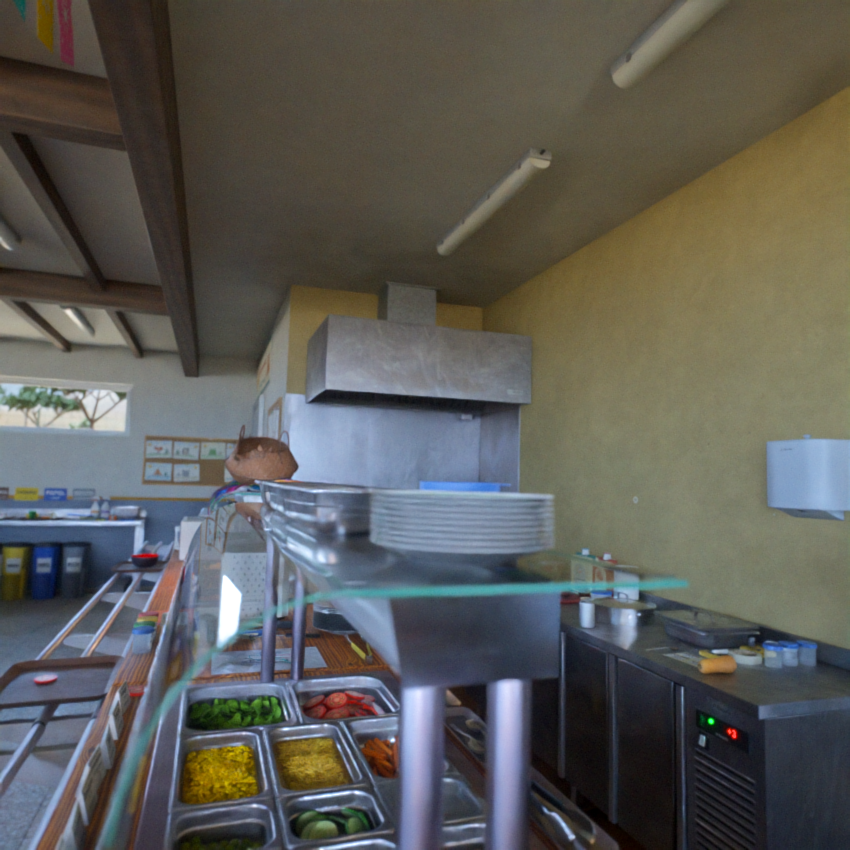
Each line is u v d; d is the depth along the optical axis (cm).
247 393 840.3
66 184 342.3
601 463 378.8
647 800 232.6
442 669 52.9
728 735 198.1
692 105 255.3
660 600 319.5
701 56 226.2
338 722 147.7
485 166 309.1
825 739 193.5
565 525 413.0
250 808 110.1
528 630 55.7
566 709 286.5
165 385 808.4
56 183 341.5
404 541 59.0
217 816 108.3
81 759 128.2
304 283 505.2
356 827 107.6
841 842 192.5
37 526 751.9
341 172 319.4
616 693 253.7
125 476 786.0
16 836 258.1
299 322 508.4
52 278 496.6
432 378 440.7
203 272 485.0
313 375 469.2
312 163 311.1
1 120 240.8
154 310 518.9
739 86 242.5
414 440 532.7
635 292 356.8
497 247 415.5
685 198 322.4
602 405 381.0
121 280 511.7
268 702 167.6
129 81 201.0
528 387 464.5
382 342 430.9
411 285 499.9
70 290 500.1
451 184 328.9
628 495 352.8
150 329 685.2
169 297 447.6
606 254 385.8
